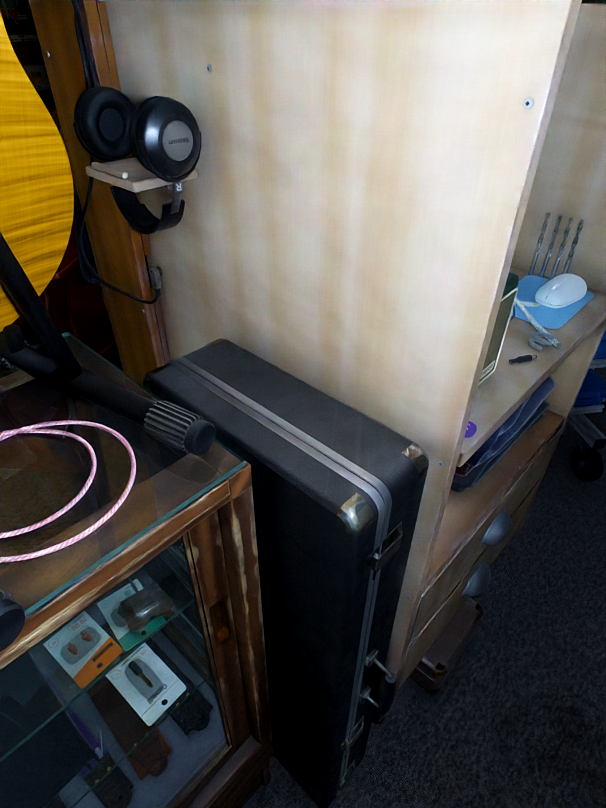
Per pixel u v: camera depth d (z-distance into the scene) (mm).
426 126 423
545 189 906
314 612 634
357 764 1092
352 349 603
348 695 754
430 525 649
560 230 919
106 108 643
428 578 771
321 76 470
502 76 368
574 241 890
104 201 796
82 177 811
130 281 858
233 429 584
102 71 661
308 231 567
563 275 885
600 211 863
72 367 557
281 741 1028
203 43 551
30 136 458
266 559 664
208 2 521
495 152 395
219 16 520
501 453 947
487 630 1368
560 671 1283
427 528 656
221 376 668
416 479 554
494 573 1506
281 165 551
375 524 518
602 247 885
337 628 609
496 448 884
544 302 866
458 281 467
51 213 532
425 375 544
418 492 579
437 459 588
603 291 915
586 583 1481
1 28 385
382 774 1110
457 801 1073
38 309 476
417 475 552
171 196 697
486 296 454
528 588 1467
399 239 490
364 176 486
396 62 417
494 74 371
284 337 684
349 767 1025
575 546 1582
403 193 465
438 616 953
